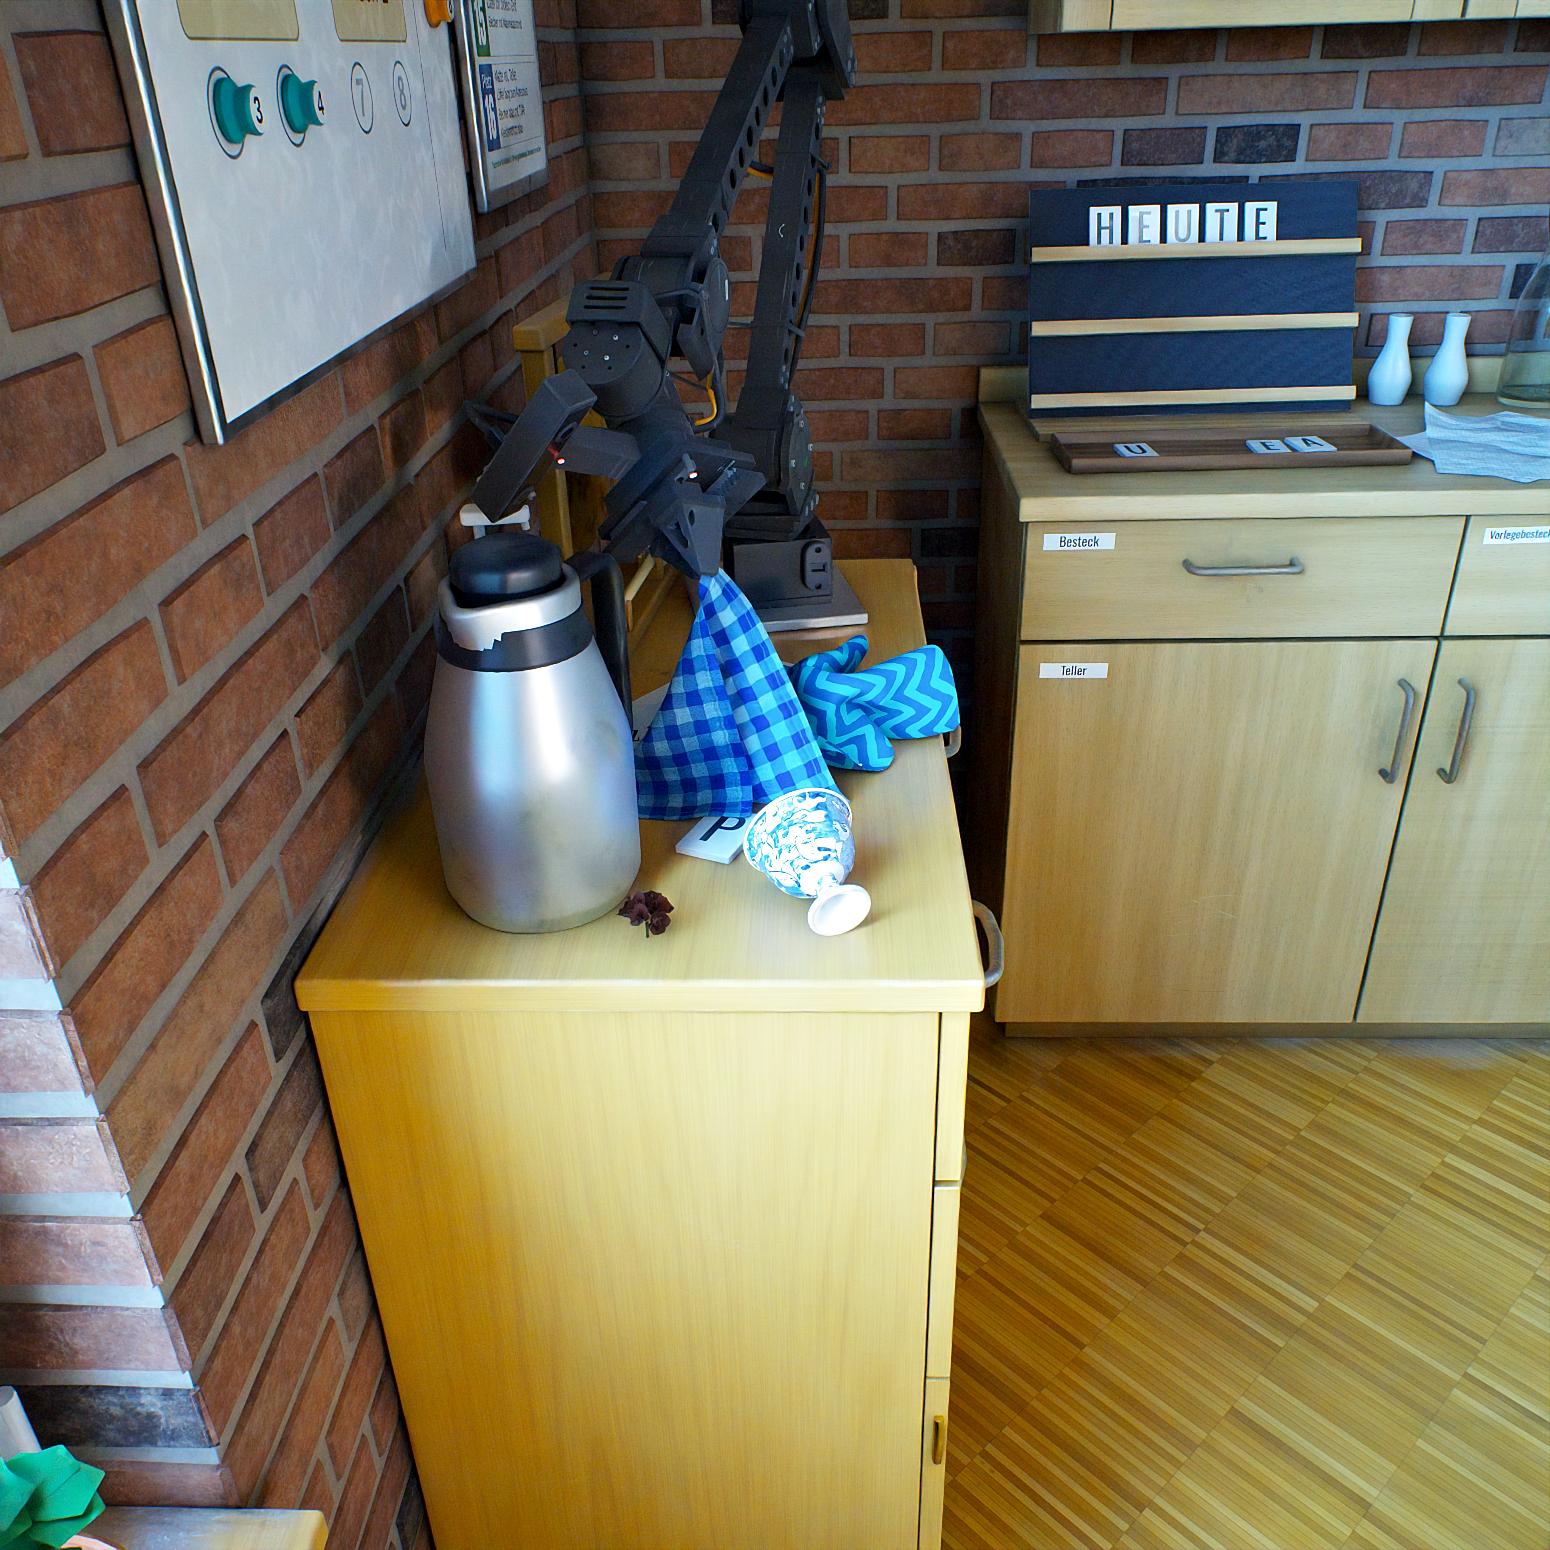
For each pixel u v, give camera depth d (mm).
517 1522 1081
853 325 1974
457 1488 1062
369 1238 932
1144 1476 1433
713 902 882
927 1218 903
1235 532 1607
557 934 855
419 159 1057
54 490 583
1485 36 1769
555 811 809
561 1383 998
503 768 794
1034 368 1841
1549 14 1506
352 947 848
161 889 670
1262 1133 1875
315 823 866
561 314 1110
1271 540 1610
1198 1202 1768
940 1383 986
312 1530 731
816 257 1278
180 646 687
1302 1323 1597
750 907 876
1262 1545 1364
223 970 735
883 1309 947
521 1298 956
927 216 1899
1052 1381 1538
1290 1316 1607
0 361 545
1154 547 1620
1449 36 1771
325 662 896
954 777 2324
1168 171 1863
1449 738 1726
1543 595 1630
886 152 1862
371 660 978
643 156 1875
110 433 629
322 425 884
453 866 848
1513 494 1553
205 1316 710
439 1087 864
